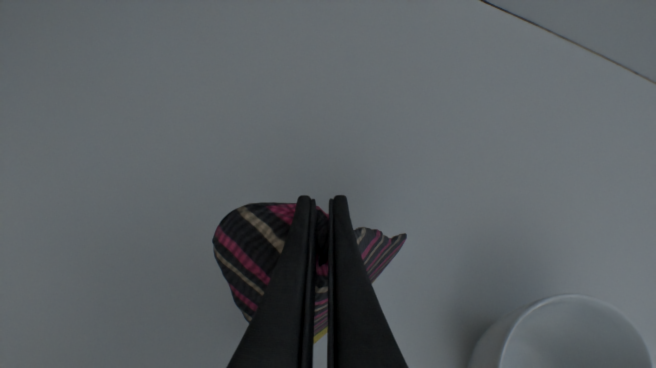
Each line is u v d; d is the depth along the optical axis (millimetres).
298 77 404
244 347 81
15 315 343
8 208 374
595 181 361
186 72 411
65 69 420
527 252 344
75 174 382
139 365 328
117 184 377
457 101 390
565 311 263
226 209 366
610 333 245
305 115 391
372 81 400
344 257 100
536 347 313
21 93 414
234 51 417
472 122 383
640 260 337
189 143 387
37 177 383
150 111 399
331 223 112
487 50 407
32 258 359
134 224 365
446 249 348
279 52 414
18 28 441
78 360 330
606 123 378
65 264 356
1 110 408
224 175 376
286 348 81
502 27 415
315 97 397
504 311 330
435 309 333
